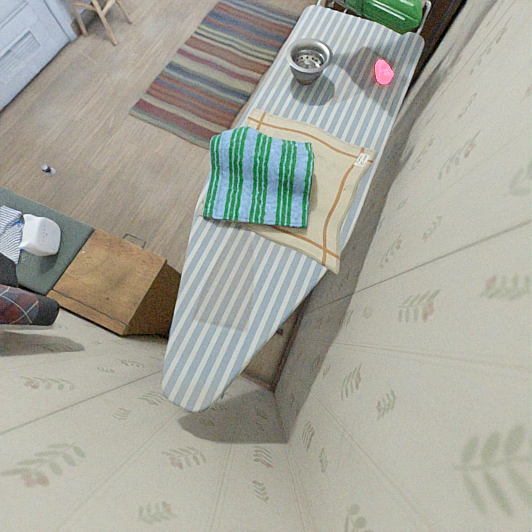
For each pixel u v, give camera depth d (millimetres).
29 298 478
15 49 1615
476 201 295
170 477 324
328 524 316
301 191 494
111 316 852
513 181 253
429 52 903
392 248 479
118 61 1821
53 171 1537
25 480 238
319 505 354
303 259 486
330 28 680
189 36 1907
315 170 547
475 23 595
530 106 280
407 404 263
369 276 537
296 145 533
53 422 326
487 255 243
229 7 1994
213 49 1863
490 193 278
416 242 394
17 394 348
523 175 245
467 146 372
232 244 493
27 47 1663
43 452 276
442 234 333
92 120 1662
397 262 430
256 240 497
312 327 899
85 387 442
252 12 1984
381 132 579
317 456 422
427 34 865
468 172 339
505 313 200
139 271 900
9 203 971
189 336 441
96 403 409
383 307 409
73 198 1488
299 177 478
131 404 455
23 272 891
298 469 481
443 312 268
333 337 604
